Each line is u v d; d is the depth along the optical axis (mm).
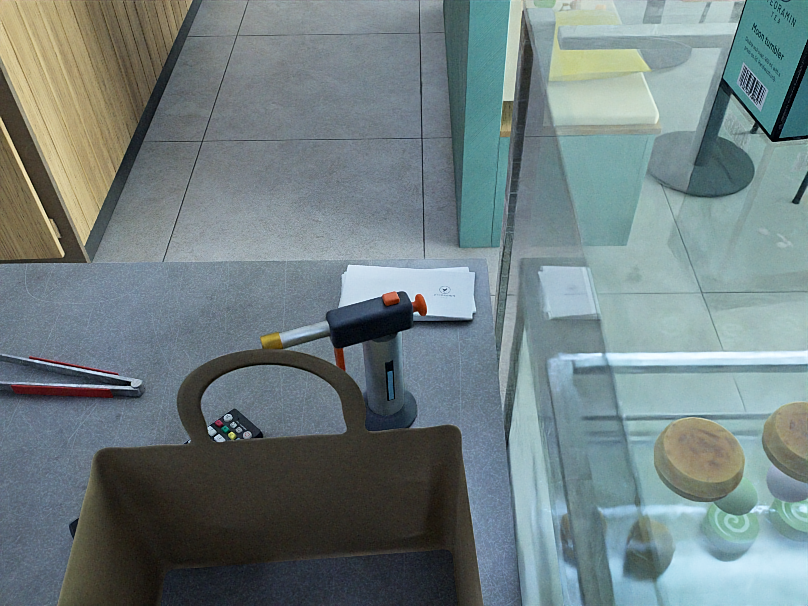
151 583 656
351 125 2814
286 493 617
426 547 706
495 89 1943
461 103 2133
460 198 2233
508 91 1969
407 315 702
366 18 3403
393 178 2588
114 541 577
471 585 541
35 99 1946
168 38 2998
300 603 675
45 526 731
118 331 904
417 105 2901
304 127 2810
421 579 689
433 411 816
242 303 932
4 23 1803
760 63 558
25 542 720
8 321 918
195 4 3441
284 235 2394
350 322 685
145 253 2346
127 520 612
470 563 538
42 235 2126
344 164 2648
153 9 2830
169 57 3069
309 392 837
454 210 2465
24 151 1956
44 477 768
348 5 3495
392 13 3432
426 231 2396
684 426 657
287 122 2835
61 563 705
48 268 981
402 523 667
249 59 3166
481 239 2314
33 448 792
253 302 933
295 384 845
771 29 540
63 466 777
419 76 3049
